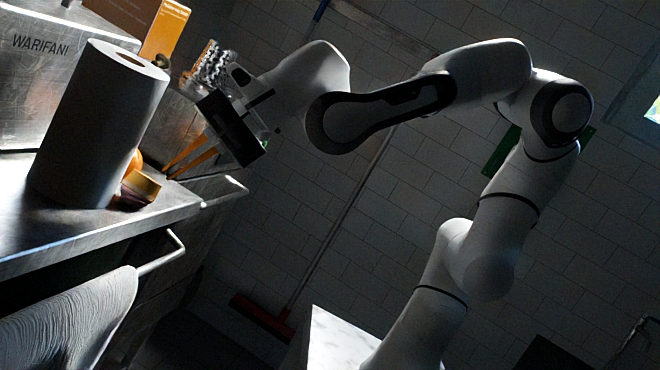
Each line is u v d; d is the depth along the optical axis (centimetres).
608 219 205.9
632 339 208.5
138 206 93.8
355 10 216.7
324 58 91.6
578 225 208.3
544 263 212.4
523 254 213.7
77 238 77.8
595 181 205.5
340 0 217.6
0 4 72.4
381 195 223.6
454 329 111.0
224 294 243.8
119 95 80.2
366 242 227.0
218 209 157.5
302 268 234.5
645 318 202.7
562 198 208.5
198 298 246.8
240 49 230.5
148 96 82.8
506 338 218.5
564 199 208.4
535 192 103.2
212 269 243.9
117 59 79.8
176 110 118.3
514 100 100.2
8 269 67.4
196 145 94.0
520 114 99.6
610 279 207.9
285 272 236.4
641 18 197.0
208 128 93.3
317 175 228.7
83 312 75.9
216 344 236.4
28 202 79.3
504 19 206.6
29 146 91.5
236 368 228.7
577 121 93.6
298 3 223.1
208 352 228.6
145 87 81.5
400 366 111.0
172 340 223.6
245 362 235.6
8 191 79.3
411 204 221.2
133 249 124.8
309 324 126.4
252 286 240.4
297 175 230.7
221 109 93.1
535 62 205.8
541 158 102.4
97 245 84.1
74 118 80.8
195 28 211.0
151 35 130.3
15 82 81.3
